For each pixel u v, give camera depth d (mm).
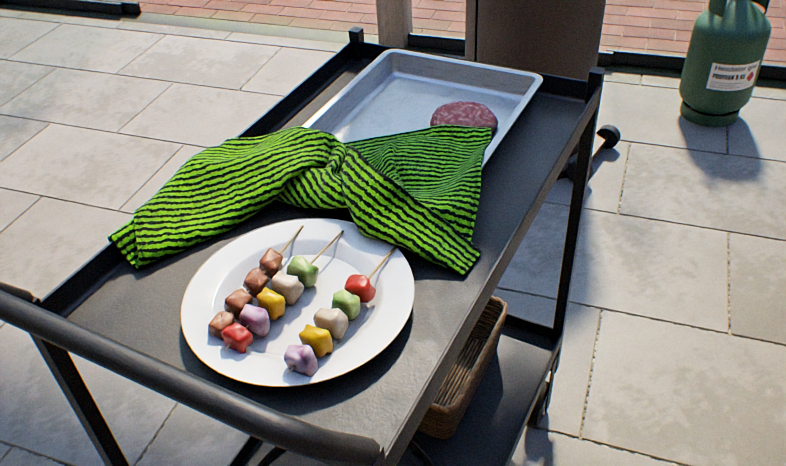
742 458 1449
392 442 612
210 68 2960
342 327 726
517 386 1371
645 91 2592
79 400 846
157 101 2769
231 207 899
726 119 2365
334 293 752
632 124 2429
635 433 1509
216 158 950
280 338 752
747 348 1663
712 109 2326
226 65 2972
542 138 1021
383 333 729
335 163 899
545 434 1521
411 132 1033
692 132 2368
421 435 1300
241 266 830
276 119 1088
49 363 804
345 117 1084
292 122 1099
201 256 869
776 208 2043
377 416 674
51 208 2268
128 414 1630
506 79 1104
